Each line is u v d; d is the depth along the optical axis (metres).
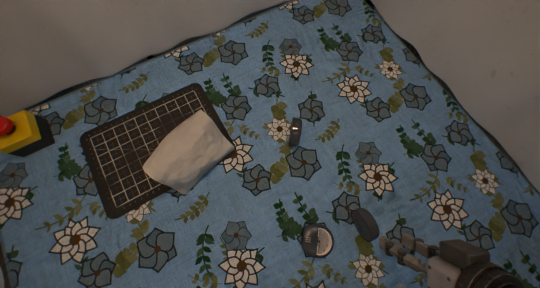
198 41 0.600
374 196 0.494
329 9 0.657
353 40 0.626
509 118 0.501
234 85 0.564
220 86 0.561
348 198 0.490
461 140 0.546
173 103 0.537
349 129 0.541
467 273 0.231
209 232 0.456
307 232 0.444
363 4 0.670
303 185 0.494
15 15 0.376
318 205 0.483
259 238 0.457
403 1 0.576
